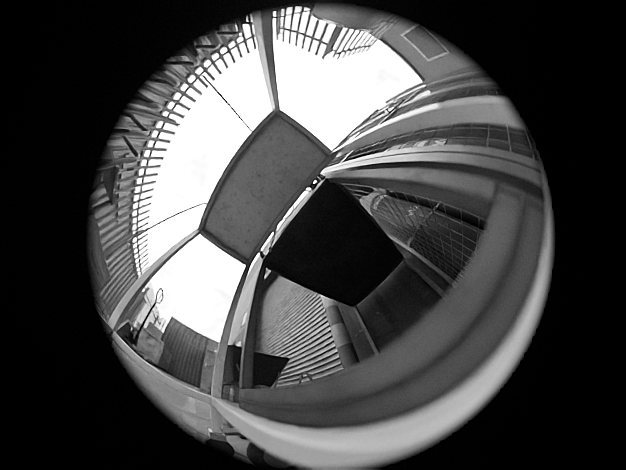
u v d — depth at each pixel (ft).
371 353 2.153
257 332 9.413
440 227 1.607
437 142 0.744
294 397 0.250
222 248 1.839
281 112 1.237
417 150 0.636
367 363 0.223
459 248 1.237
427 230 1.863
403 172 0.515
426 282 2.202
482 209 0.188
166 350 3.269
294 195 1.786
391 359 0.191
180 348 6.213
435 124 0.284
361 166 1.306
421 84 1.686
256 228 1.931
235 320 14.775
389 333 2.191
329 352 3.901
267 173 1.644
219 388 0.384
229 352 2.127
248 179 1.611
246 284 21.680
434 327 0.168
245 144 1.328
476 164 0.243
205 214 1.556
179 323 8.959
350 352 1.993
